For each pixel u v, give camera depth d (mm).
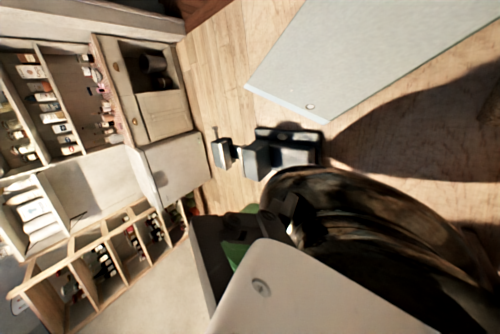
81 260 1594
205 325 1321
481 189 149
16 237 1238
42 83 1202
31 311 1446
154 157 1453
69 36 1207
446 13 93
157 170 1482
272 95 187
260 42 255
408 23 103
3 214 1208
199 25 1343
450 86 143
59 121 1463
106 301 1552
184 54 1621
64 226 1361
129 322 1408
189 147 1714
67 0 937
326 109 153
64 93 1473
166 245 2105
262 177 255
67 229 1399
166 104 1624
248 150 244
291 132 254
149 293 1601
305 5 138
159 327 1349
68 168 1552
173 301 1509
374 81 123
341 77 137
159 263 1884
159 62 1688
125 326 1386
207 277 60
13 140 1223
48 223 1358
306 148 230
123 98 1345
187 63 1633
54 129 1310
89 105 1605
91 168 1676
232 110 1386
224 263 66
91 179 1683
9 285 1346
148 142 1516
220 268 63
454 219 167
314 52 144
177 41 1584
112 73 1278
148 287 1655
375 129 189
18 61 1277
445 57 140
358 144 205
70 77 1494
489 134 137
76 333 1373
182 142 1648
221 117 1521
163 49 1718
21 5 823
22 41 1109
